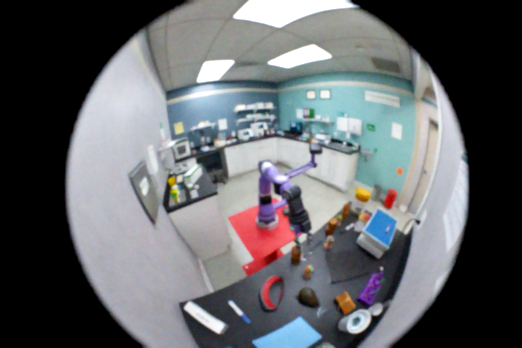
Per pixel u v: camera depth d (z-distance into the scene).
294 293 0.429
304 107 3.162
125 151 0.399
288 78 2.964
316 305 0.343
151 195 0.693
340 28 0.381
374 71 1.121
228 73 2.154
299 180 3.159
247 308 0.376
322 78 2.263
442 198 0.152
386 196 1.938
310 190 2.752
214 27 0.463
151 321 0.102
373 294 0.278
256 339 0.240
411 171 1.390
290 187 0.386
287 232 0.794
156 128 1.186
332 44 0.810
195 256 1.303
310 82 2.592
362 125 2.075
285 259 0.592
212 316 0.318
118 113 0.259
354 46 0.648
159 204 0.841
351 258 0.515
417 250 0.248
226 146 2.979
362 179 2.536
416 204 1.432
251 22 0.500
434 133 0.638
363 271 0.428
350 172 2.380
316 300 0.354
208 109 2.853
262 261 1.452
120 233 0.237
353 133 2.267
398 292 0.186
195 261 1.184
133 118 0.478
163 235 0.698
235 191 2.921
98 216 0.128
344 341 0.150
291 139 3.231
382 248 0.456
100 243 0.098
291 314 0.341
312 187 2.849
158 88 1.160
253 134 3.664
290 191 0.370
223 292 0.438
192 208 1.128
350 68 1.452
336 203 2.297
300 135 3.637
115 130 0.266
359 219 0.712
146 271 0.296
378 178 2.159
